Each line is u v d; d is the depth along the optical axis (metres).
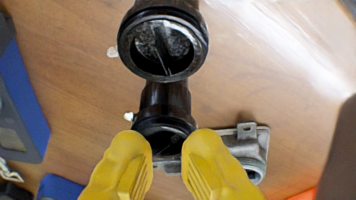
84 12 0.200
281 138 0.310
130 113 0.191
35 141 0.266
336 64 0.231
